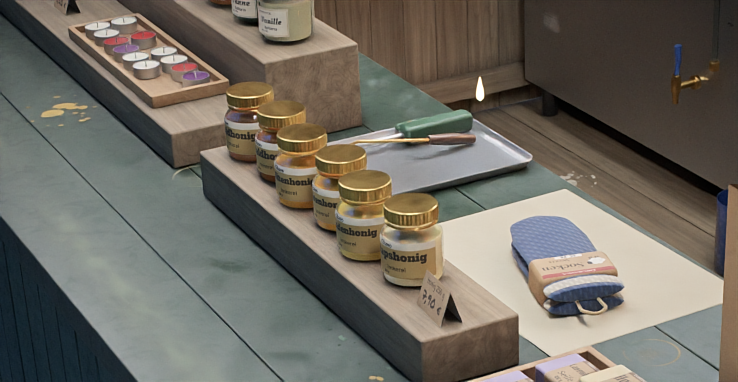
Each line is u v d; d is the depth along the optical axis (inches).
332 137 98.38
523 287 81.43
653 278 81.63
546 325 78.14
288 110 86.06
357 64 97.84
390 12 187.31
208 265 84.98
